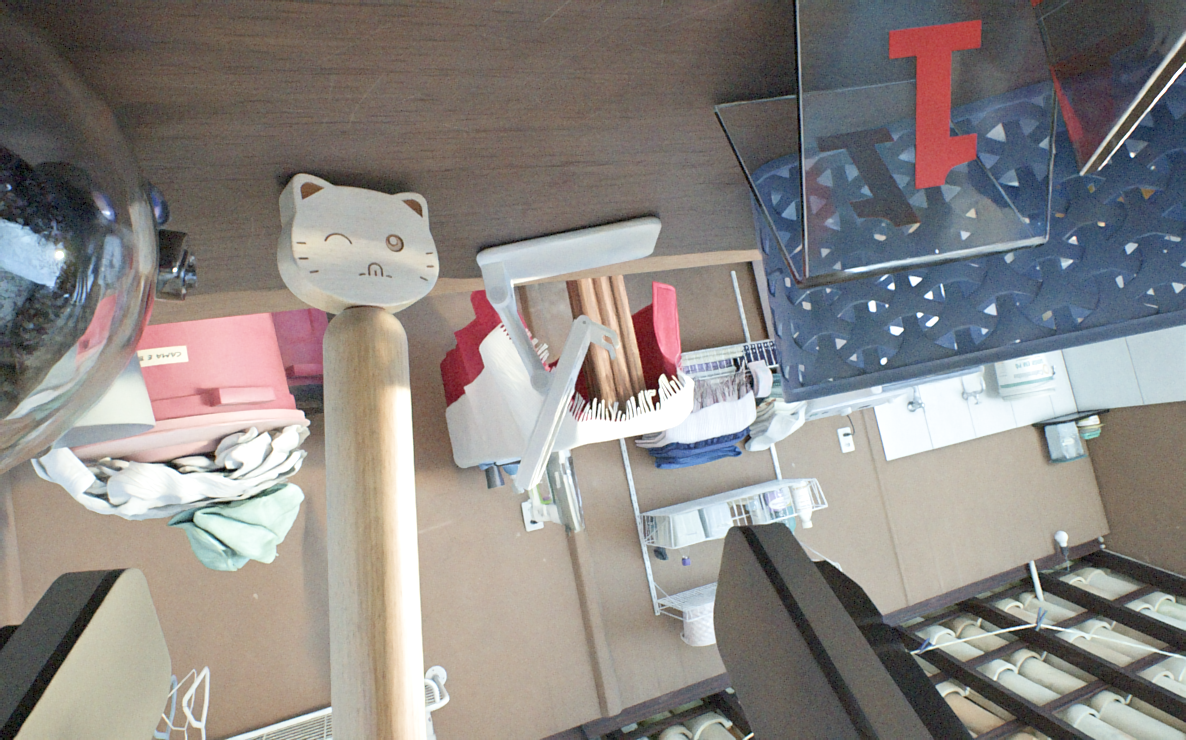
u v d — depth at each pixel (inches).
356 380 9.15
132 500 58.05
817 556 127.97
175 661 91.56
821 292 12.31
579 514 80.72
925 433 141.02
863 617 3.14
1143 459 146.36
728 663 3.67
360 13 6.49
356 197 9.86
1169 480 142.39
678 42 8.08
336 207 9.64
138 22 6.04
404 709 8.58
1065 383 157.36
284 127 8.21
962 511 141.50
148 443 57.74
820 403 118.60
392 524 8.95
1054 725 105.69
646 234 14.93
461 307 112.53
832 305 12.24
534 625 108.31
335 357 9.27
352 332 9.28
